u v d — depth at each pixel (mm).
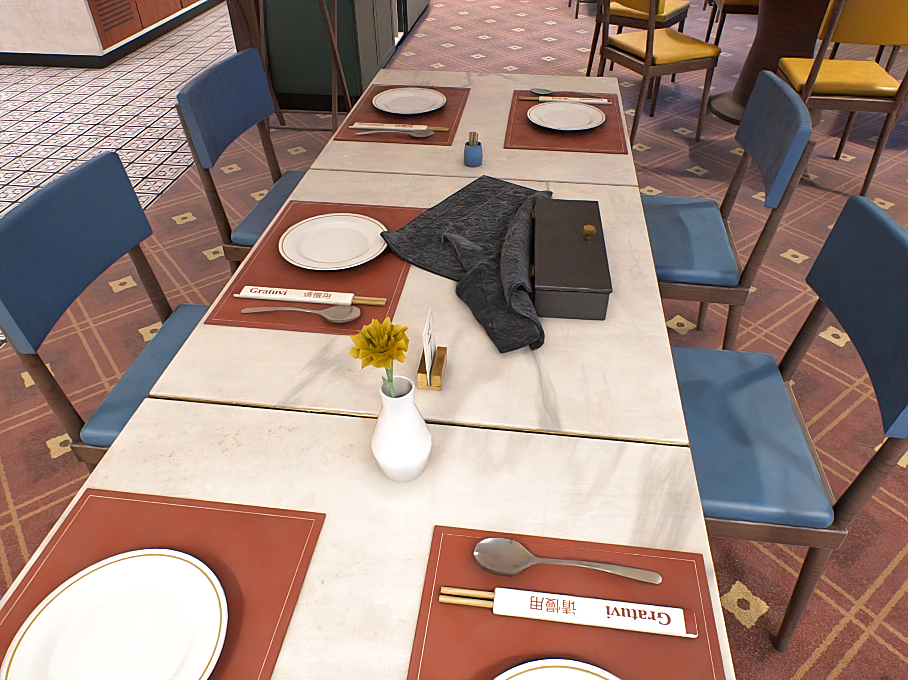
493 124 1600
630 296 1031
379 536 691
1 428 1831
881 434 1805
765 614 1401
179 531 692
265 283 1057
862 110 2695
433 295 1035
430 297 1030
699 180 3049
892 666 1315
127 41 4544
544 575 651
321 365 904
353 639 605
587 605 619
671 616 610
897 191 2956
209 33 5103
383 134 1544
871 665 1317
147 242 2622
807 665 1317
